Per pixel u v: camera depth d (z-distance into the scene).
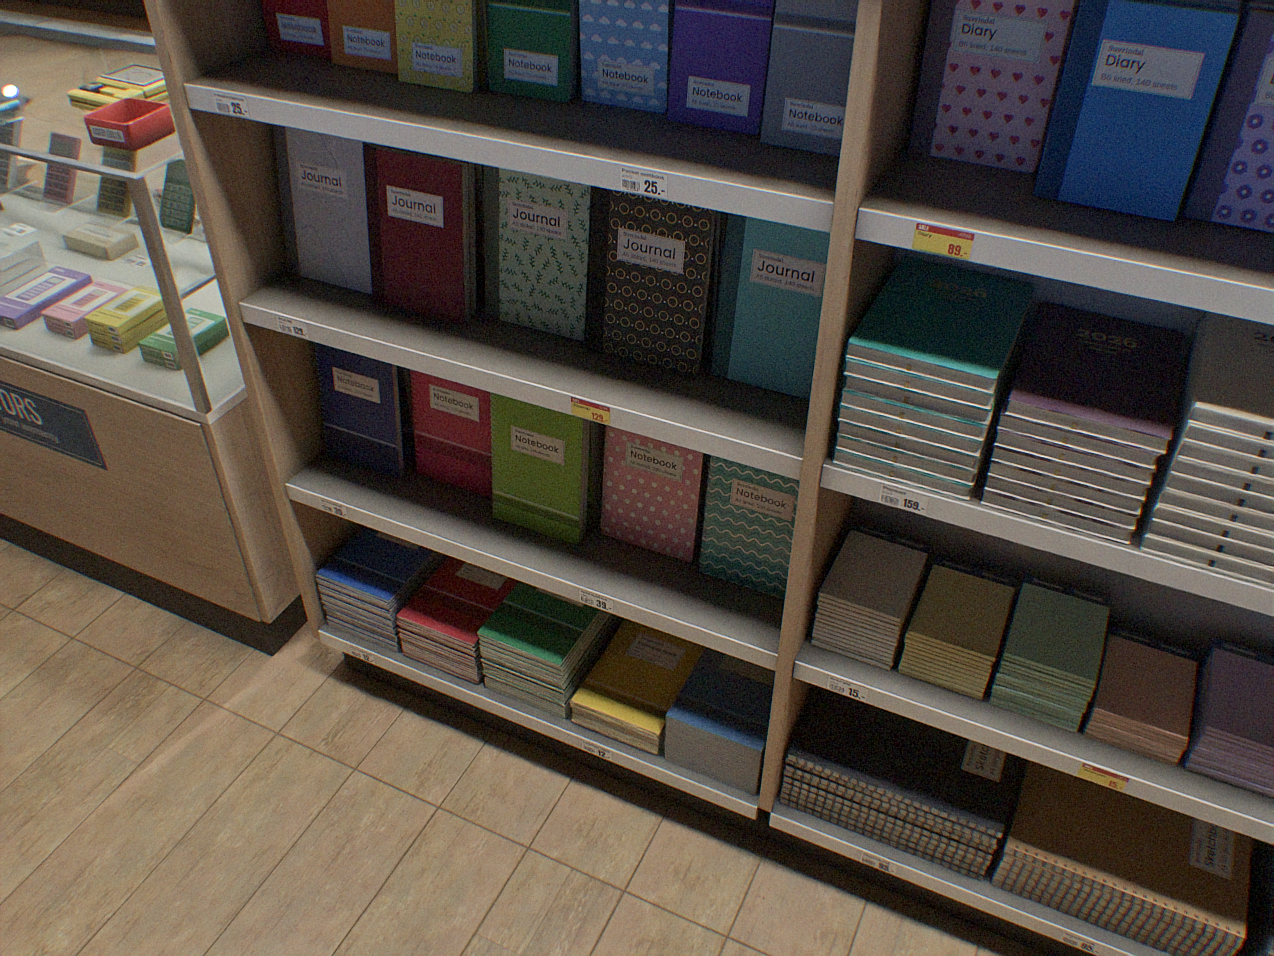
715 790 1.581
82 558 2.108
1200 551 1.021
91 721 1.858
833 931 1.551
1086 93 0.934
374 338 1.373
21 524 2.149
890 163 1.058
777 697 1.399
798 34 1.031
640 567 1.497
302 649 1.990
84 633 2.023
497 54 1.204
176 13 1.227
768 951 1.528
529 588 1.731
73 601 2.090
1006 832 1.477
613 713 1.623
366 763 1.789
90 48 4.951
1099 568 1.338
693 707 1.569
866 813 1.487
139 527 1.912
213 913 1.576
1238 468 0.960
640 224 1.231
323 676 1.938
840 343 1.073
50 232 2.127
